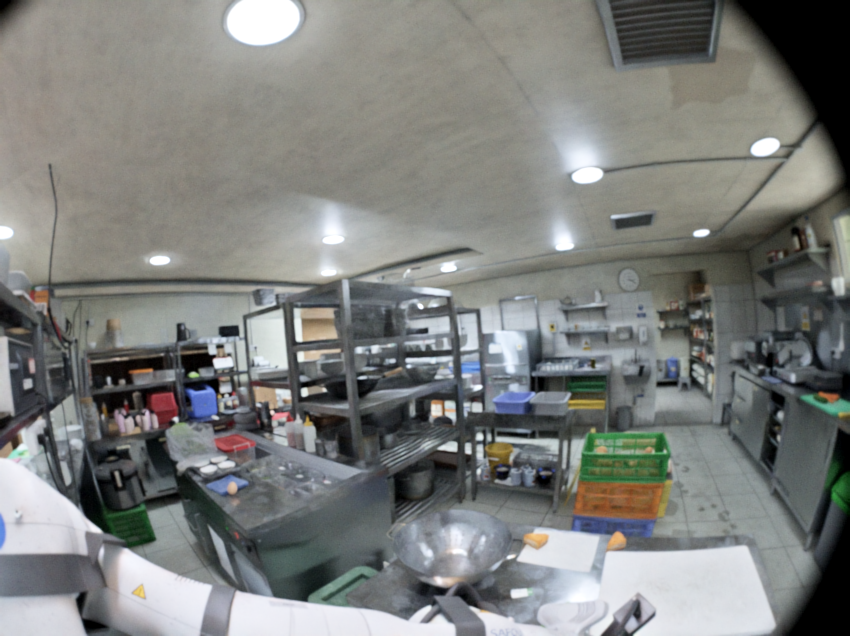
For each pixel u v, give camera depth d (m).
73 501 0.904
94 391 2.349
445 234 2.481
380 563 1.423
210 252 2.669
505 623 0.155
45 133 0.467
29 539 0.069
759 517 0.774
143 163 0.917
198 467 1.531
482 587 0.597
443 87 0.793
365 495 1.377
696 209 1.378
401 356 2.846
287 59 0.616
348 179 1.453
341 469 1.552
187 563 1.695
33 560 0.063
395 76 0.742
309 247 3.016
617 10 0.288
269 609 0.140
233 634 0.117
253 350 4.183
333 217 2.315
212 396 3.220
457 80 0.752
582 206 1.764
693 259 2.572
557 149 1.116
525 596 0.527
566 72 0.616
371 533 1.390
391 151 1.217
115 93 0.499
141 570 0.141
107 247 1.894
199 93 0.660
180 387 3.305
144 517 1.882
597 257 3.278
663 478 1.226
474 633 0.145
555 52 0.540
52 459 0.863
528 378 3.756
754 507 0.887
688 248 2.401
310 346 1.884
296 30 0.504
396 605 0.580
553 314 4.113
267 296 2.479
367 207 1.839
